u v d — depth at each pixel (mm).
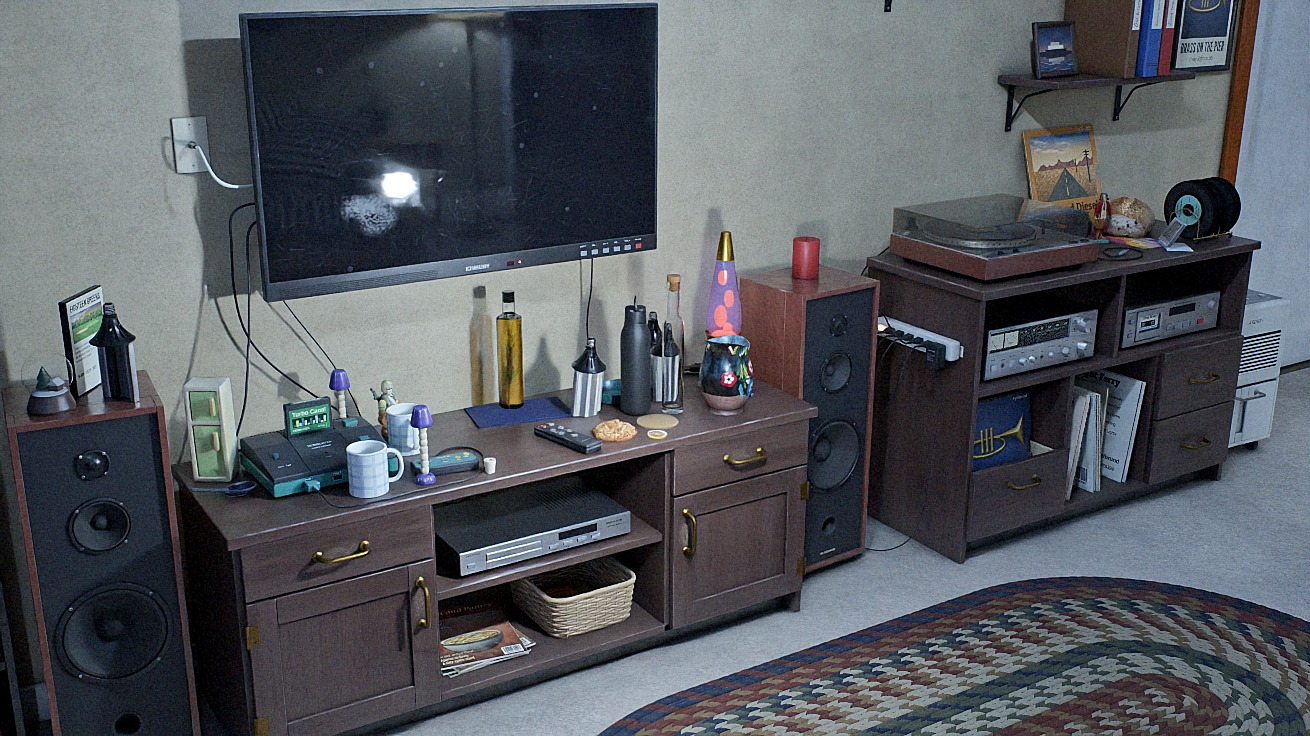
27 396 2567
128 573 2590
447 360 3248
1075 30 4035
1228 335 4080
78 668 2593
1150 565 3681
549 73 3052
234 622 2634
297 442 2810
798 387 3378
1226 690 3064
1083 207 4217
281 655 2656
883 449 3881
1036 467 3722
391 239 2951
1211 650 3243
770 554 3300
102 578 2570
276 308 2985
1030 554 3744
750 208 3620
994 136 4043
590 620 3142
